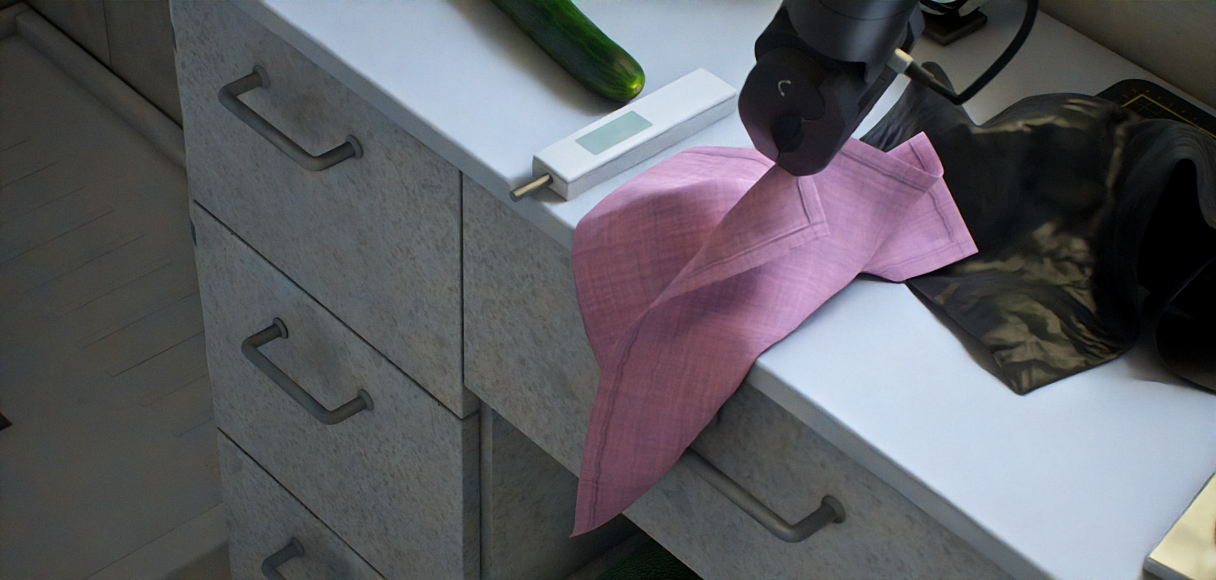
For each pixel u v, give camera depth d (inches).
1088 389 55.18
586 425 63.56
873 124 62.64
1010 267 58.24
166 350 102.30
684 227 56.61
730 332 55.93
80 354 101.91
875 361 55.63
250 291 75.74
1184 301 57.55
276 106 68.93
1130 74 64.81
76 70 116.00
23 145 112.72
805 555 58.34
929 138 58.56
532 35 64.19
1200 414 54.68
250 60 68.90
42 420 98.79
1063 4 66.83
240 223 74.12
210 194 74.84
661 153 61.35
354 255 69.32
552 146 60.22
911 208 57.74
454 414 69.10
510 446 70.48
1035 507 52.23
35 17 118.72
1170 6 63.92
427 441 70.99
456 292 65.73
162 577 91.01
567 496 74.12
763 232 54.99
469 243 64.02
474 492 71.21
